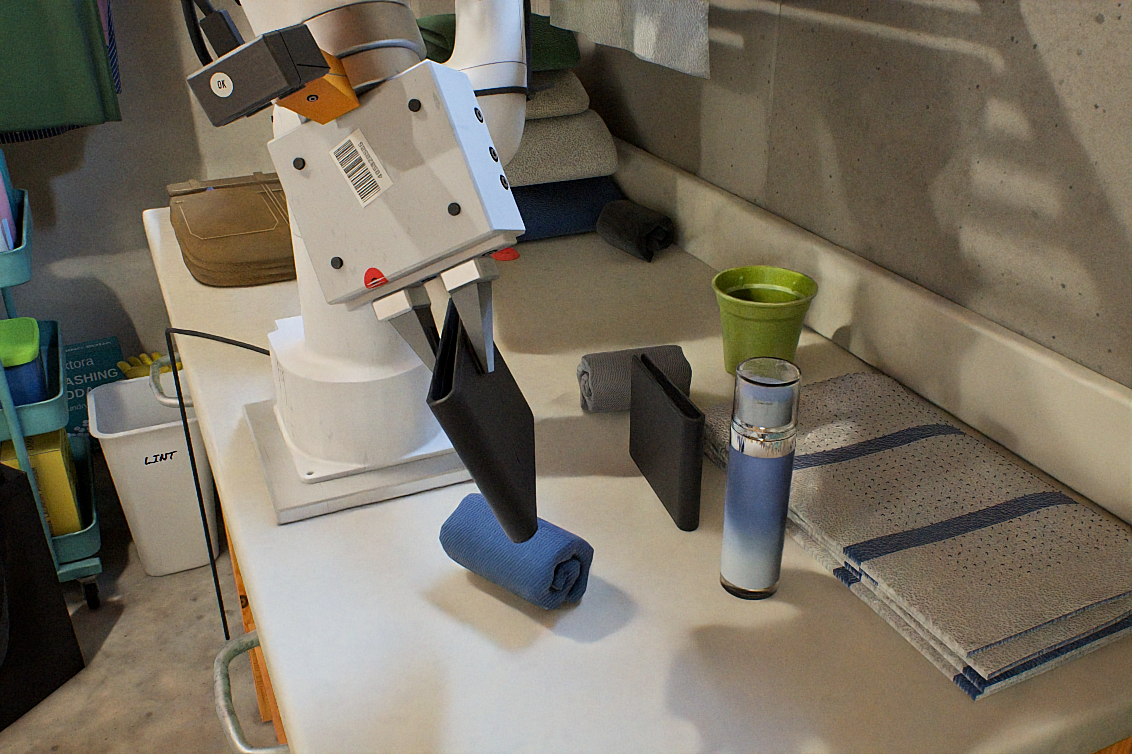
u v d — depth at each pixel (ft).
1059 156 2.456
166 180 8.245
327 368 2.491
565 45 4.023
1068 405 2.485
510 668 1.987
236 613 6.624
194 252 3.770
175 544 6.877
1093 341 2.469
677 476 2.347
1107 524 2.314
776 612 2.131
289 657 2.016
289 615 2.127
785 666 1.990
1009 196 2.616
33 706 5.890
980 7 2.585
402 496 2.520
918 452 2.567
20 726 5.771
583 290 3.703
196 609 6.660
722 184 3.832
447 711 1.888
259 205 4.173
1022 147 2.550
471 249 1.651
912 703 1.902
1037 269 2.580
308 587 2.208
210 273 3.724
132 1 7.629
